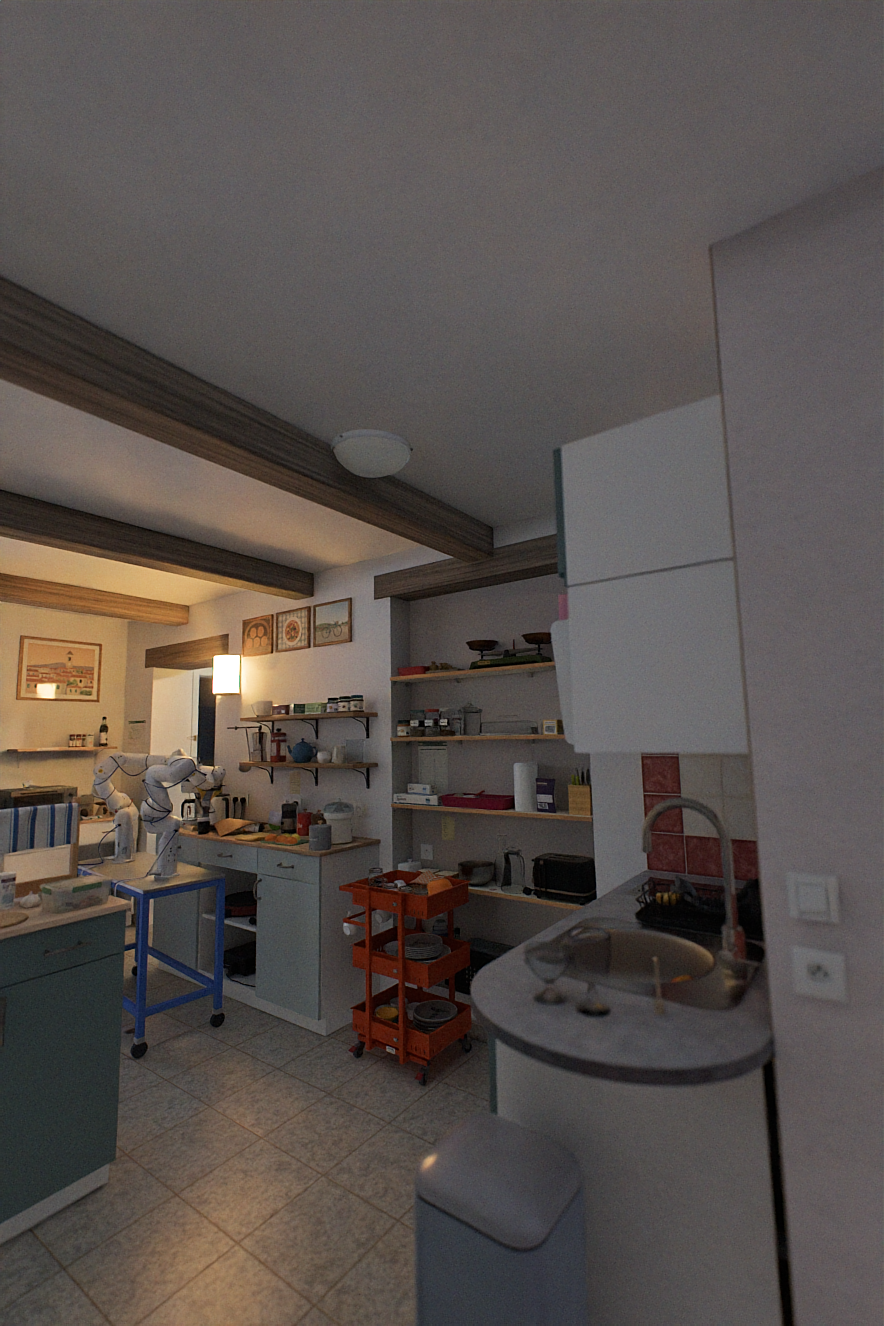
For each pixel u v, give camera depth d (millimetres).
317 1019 2948
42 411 1949
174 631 4896
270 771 4022
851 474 1137
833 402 1165
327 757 3524
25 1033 1823
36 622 4792
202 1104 2439
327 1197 1933
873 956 1057
